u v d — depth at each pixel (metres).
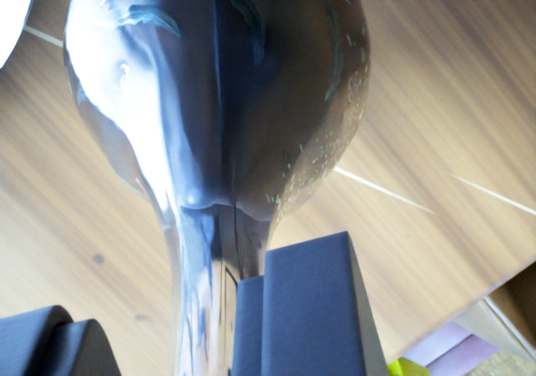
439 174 0.193
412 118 0.189
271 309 0.061
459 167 0.193
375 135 0.190
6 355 0.065
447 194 0.194
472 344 1.024
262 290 0.066
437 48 0.184
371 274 0.200
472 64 0.186
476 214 0.196
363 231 0.197
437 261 0.199
